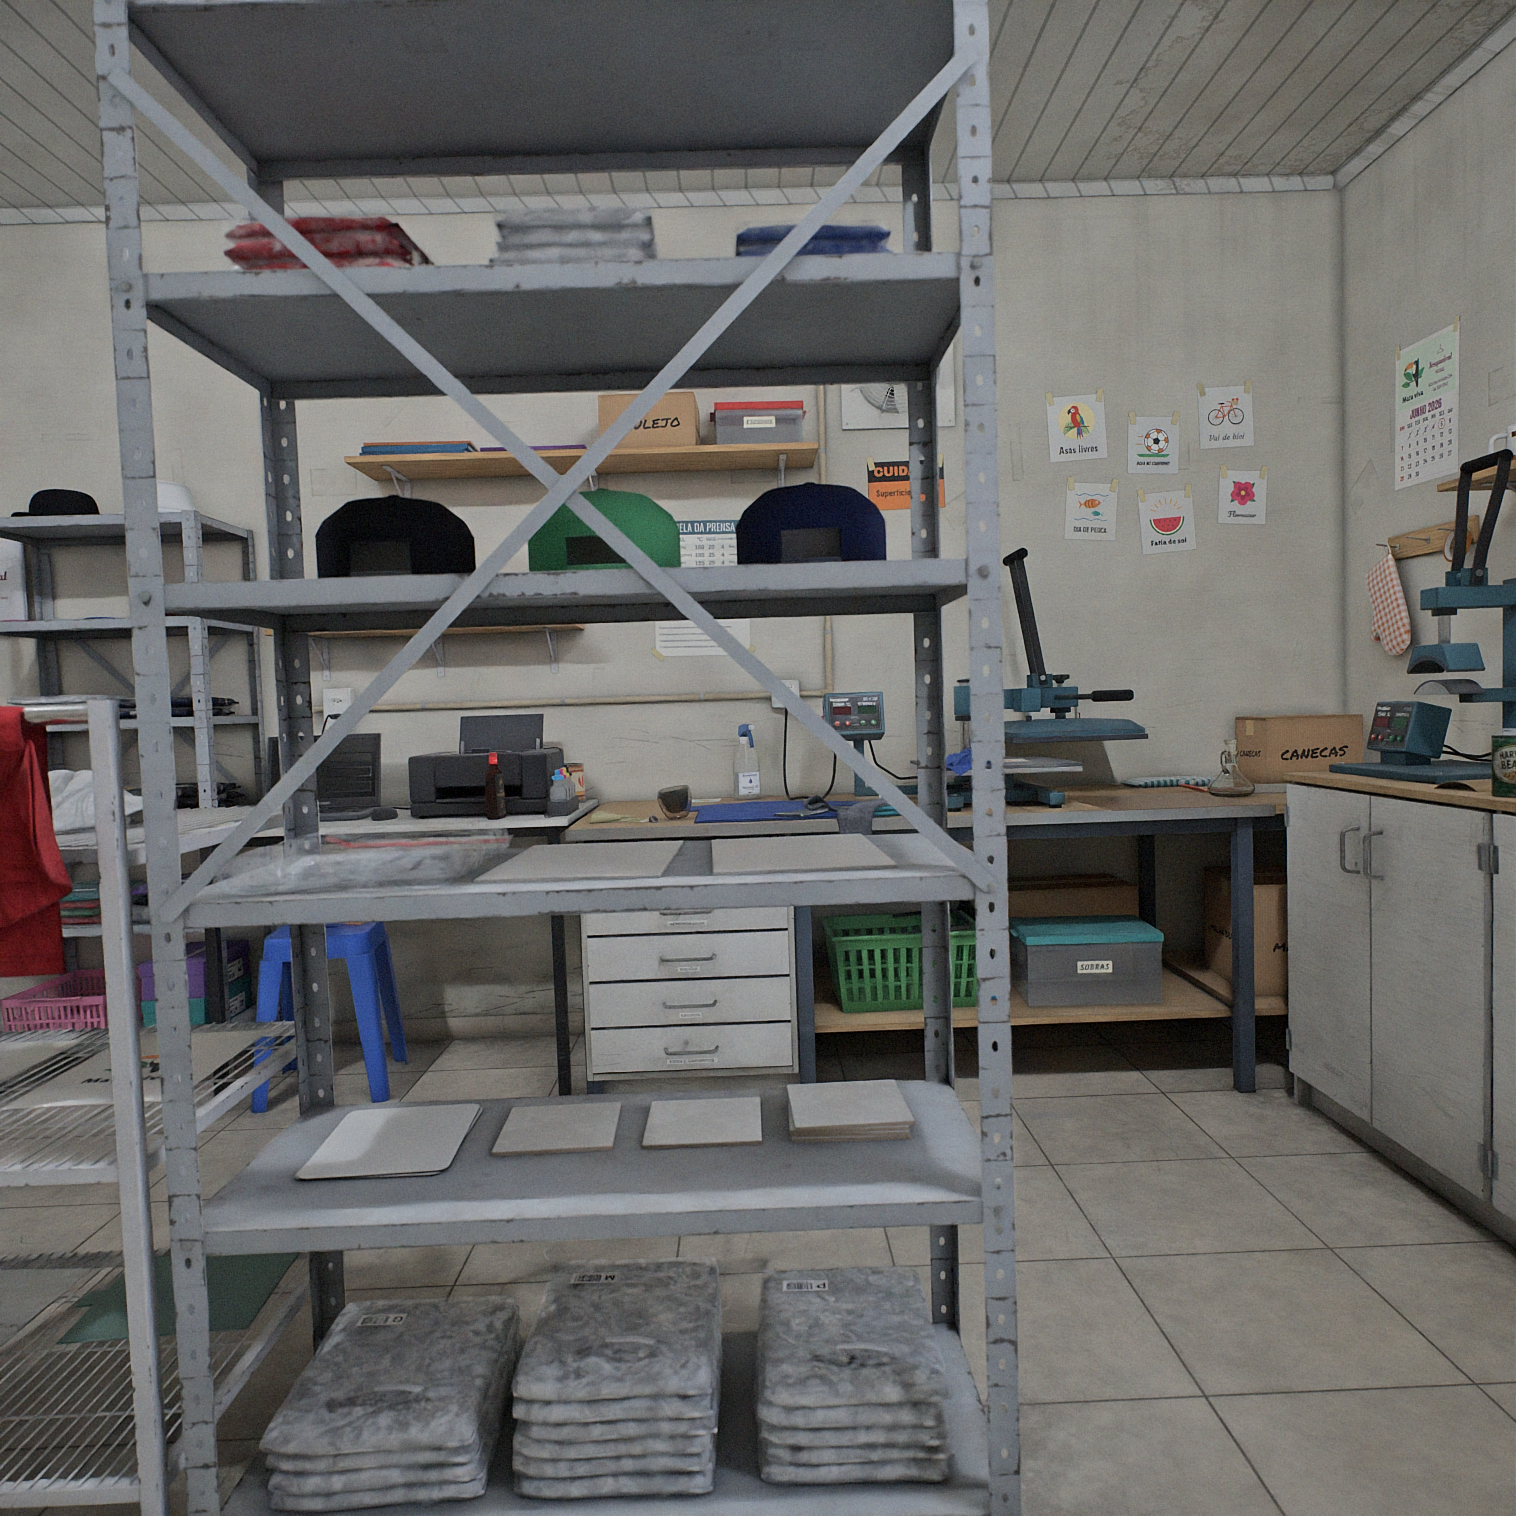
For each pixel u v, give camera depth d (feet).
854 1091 4.840
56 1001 10.101
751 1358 4.992
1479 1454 4.770
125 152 3.683
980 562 3.807
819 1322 4.629
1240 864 9.013
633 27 4.014
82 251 10.914
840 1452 4.171
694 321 4.347
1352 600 11.166
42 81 8.684
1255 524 11.272
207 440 11.032
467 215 10.965
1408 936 7.151
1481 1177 6.509
